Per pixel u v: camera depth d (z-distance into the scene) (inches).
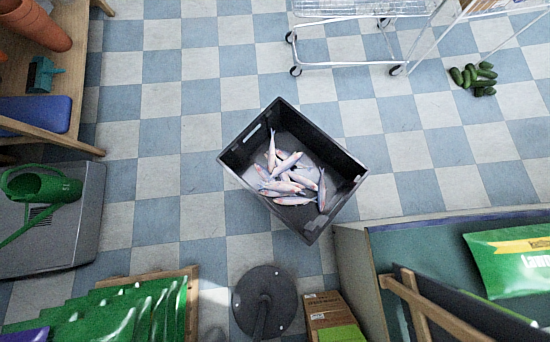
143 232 51.28
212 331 45.57
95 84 60.65
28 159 55.22
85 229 47.91
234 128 58.11
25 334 28.35
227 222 52.12
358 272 35.20
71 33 55.03
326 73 62.76
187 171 55.04
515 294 25.42
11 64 52.53
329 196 42.57
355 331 31.96
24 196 43.20
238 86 61.28
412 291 22.32
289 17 67.53
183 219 52.13
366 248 30.53
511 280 25.38
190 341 42.95
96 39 64.16
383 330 27.88
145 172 54.82
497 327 14.85
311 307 41.44
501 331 14.64
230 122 58.52
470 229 29.65
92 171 50.85
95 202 50.80
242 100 60.20
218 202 53.25
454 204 53.99
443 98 61.27
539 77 63.02
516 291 25.29
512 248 25.95
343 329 32.81
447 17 68.06
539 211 30.40
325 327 34.06
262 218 52.47
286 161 40.15
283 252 50.64
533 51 65.07
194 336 44.73
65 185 47.72
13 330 31.58
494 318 14.93
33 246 48.95
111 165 55.13
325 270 49.82
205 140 57.16
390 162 56.42
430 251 28.86
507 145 58.01
